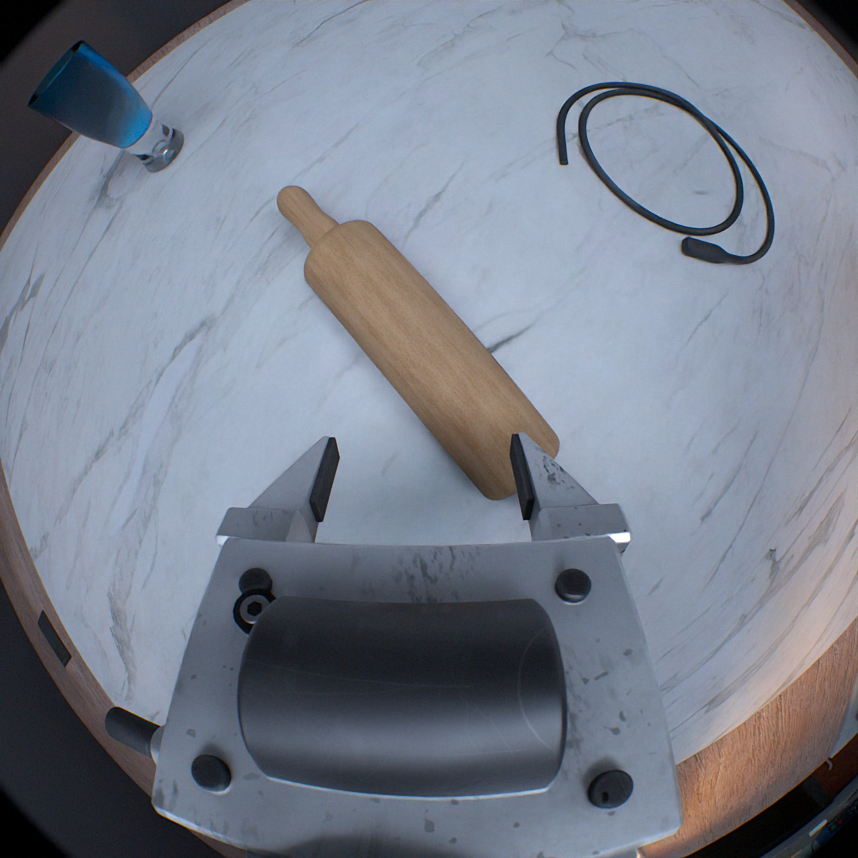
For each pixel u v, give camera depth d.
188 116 0.194
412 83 0.181
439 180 0.185
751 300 0.173
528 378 0.188
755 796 0.189
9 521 0.241
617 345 0.183
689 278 0.177
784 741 0.184
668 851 0.203
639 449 0.185
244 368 0.199
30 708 0.186
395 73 0.181
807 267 0.166
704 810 0.195
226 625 0.052
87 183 0.206
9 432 0.230
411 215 0.187
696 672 0.189
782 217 0.165
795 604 0.179
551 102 0.175
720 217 0.171
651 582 0.188
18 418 0.226
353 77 0.183
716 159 0.167
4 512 0.242
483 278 0.187
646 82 0.167
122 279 0.205
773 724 0.185
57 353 0.215
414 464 0.195
